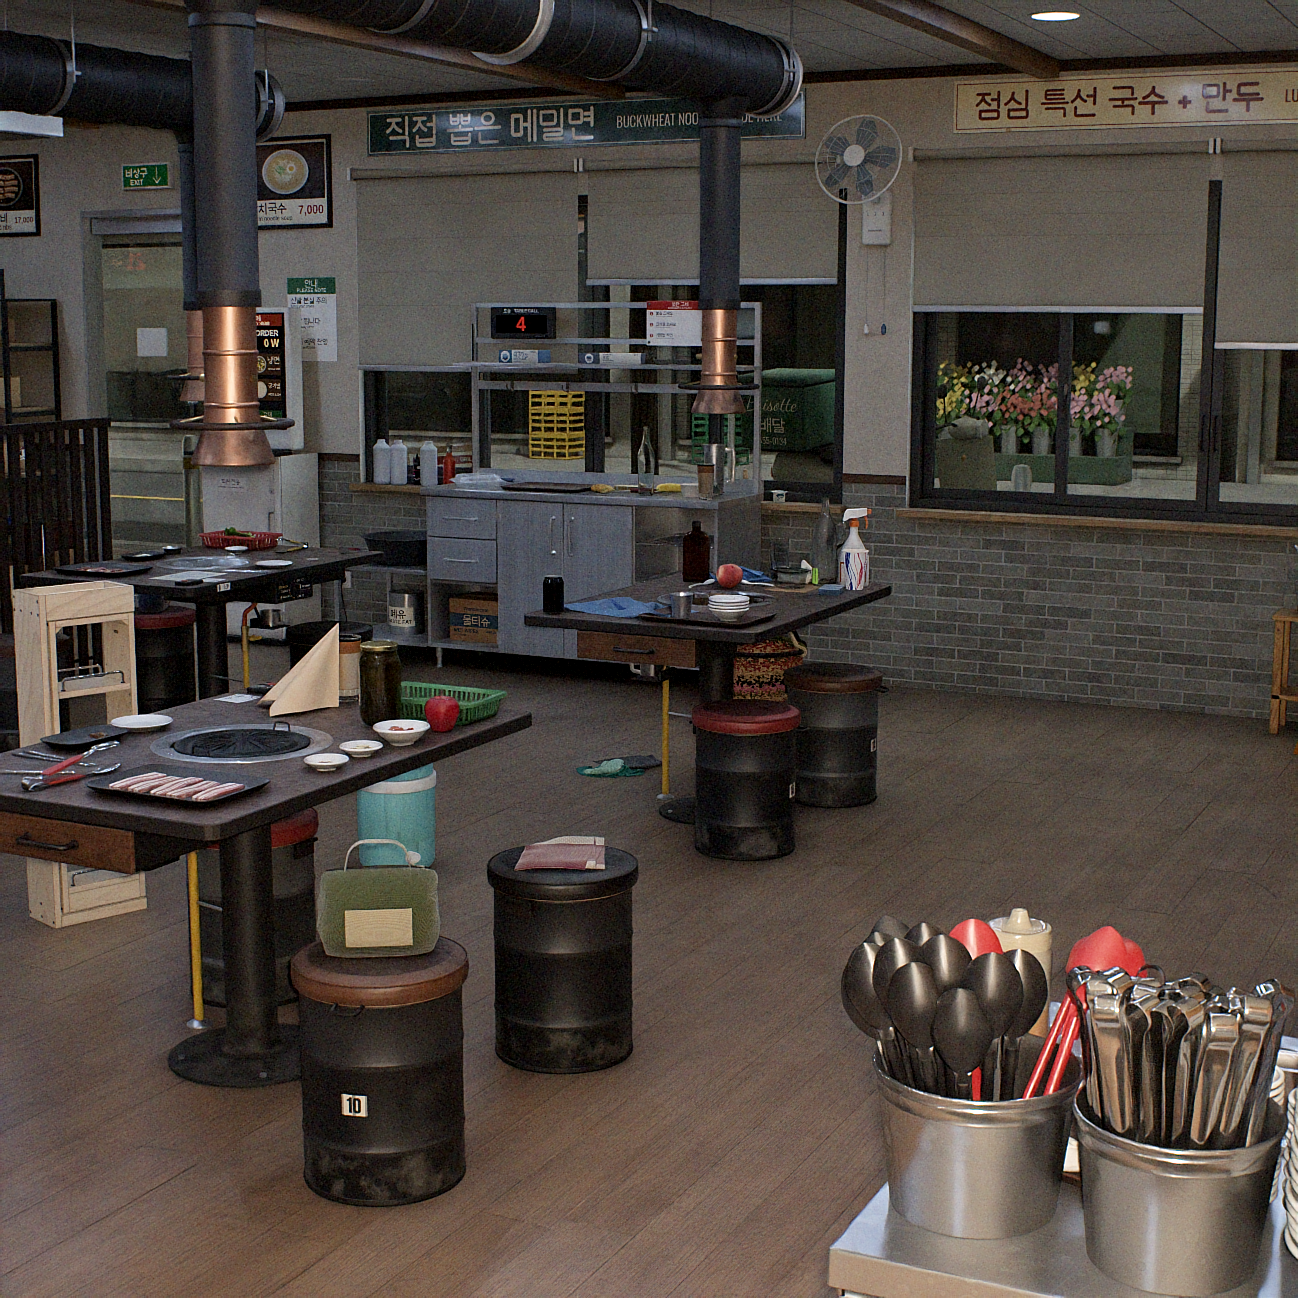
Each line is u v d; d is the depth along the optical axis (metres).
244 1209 3.672
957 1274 1.761
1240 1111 1.683
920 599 8.802
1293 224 7.826
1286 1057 2.265
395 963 3.691
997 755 7.507
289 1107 4.153
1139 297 8.139
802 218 8.744
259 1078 4.283
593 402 9.414
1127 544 8.352
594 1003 4.338
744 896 5.683
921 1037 1.794
